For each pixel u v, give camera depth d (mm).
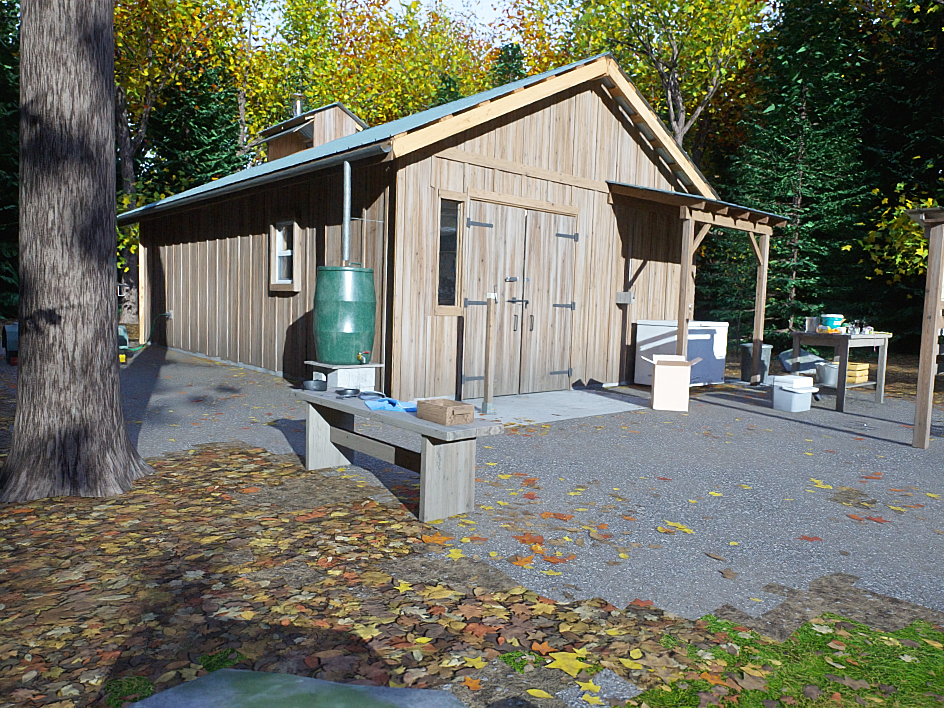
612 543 2830
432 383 6519
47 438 3249
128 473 3488
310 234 7560
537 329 7440
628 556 2688
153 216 10838
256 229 8679
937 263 4994
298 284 7753
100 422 3355
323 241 7303
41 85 3167
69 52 3181
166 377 7816
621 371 8527
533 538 2859
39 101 3175
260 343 8669
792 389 6720
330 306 5923
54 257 3220
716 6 13924
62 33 3162
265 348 8556
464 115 6139
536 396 7268
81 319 3279
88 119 3246
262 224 8495
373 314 6135
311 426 3848
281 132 12514
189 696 1169
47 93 3165
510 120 6924
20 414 3306
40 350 3243
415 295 6301
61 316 3248
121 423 3508
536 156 7216
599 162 7916
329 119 11896
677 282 9214
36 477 3206
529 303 7324
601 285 8123
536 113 7164
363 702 1204
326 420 3910
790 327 14144
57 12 3147
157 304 12024
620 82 7588
